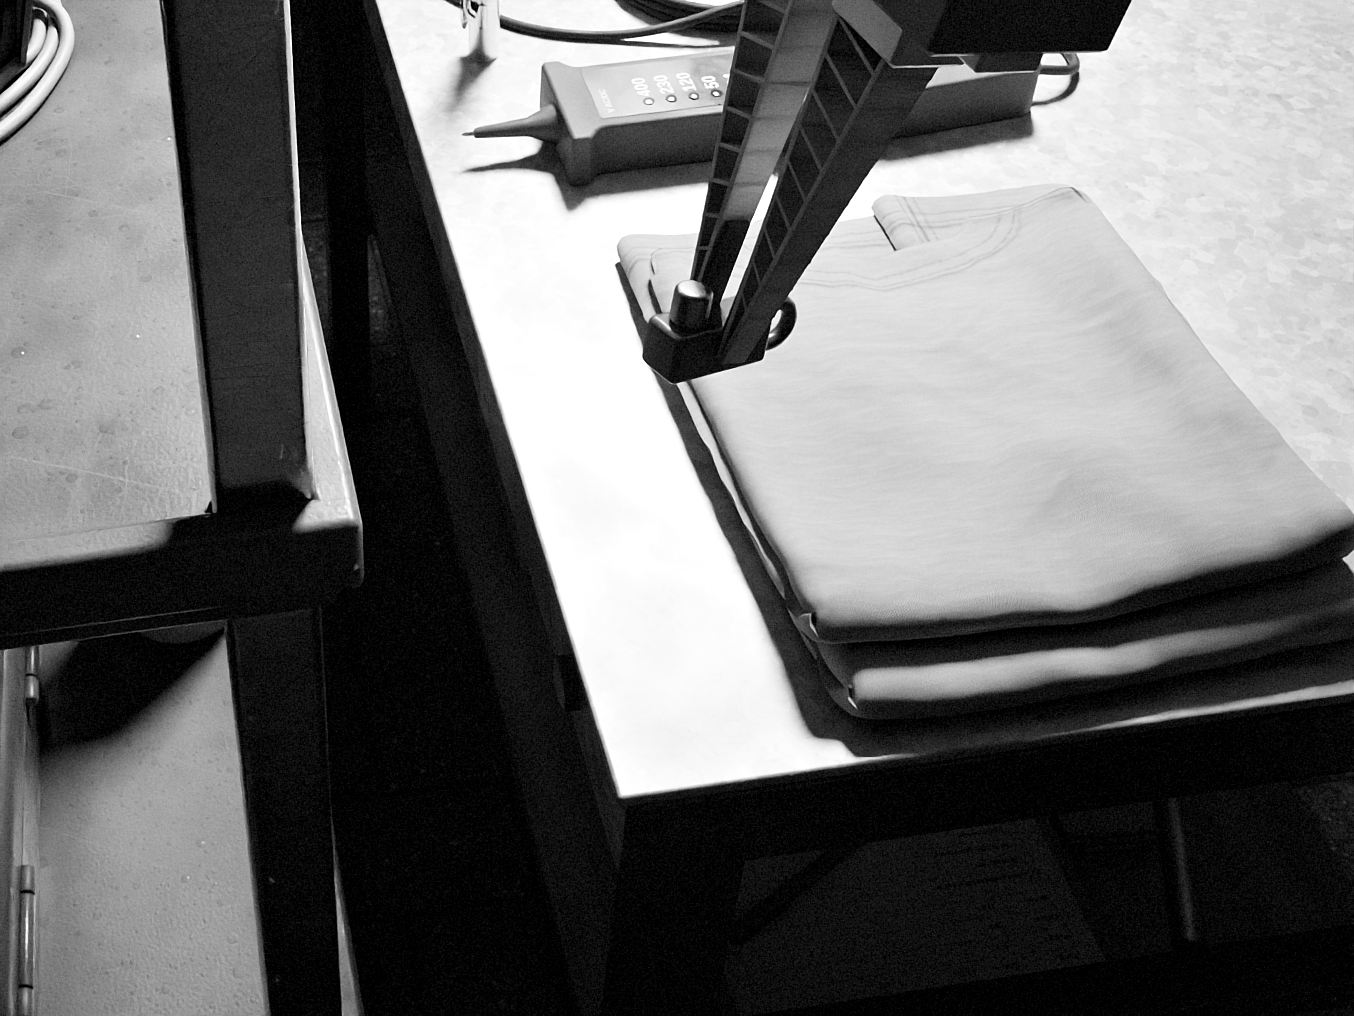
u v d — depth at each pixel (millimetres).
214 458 509
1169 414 607
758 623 584
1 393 598
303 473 517
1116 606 555
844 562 566
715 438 629
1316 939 791
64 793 878
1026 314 659
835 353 648
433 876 1385
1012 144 767
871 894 1045
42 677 931
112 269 643
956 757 547
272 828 622
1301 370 658
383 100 2165
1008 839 1068
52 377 603
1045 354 641
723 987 1008
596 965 1042
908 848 1066
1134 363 629
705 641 580
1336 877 1061
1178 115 777
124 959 811
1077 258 670
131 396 594
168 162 689
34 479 568
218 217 456
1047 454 596
